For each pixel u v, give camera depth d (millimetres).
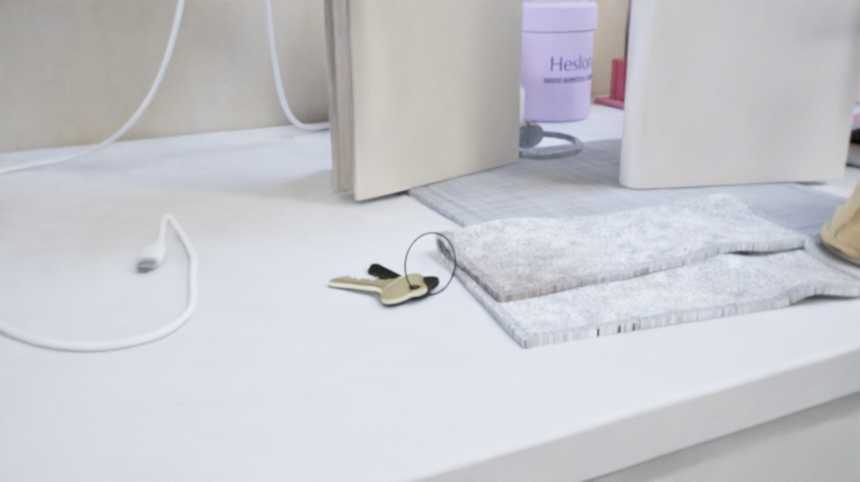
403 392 299
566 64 749
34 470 256
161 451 265
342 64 507
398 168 531
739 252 413
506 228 429
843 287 372
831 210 491
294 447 267
